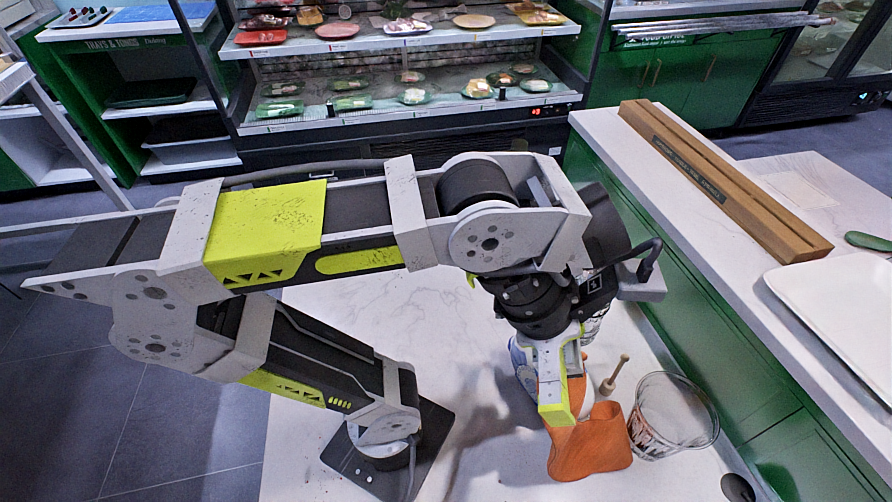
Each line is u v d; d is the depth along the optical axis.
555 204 0.302
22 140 2.150
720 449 0.554
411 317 0.712
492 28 2.009
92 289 0.231
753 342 0.496
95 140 2.117
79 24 1.824
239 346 0.298
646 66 2.206
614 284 0.317
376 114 1.948
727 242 0.563
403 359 0.653
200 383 1.483
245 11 2.060
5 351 1.580
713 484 0.523
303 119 1.939
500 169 0.278
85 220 0.259
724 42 2.205
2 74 1.274
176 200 0.265
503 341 0.677
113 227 0.254
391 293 0.751
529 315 0.329
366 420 0.432
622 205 0.727
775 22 1.962
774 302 0.488
